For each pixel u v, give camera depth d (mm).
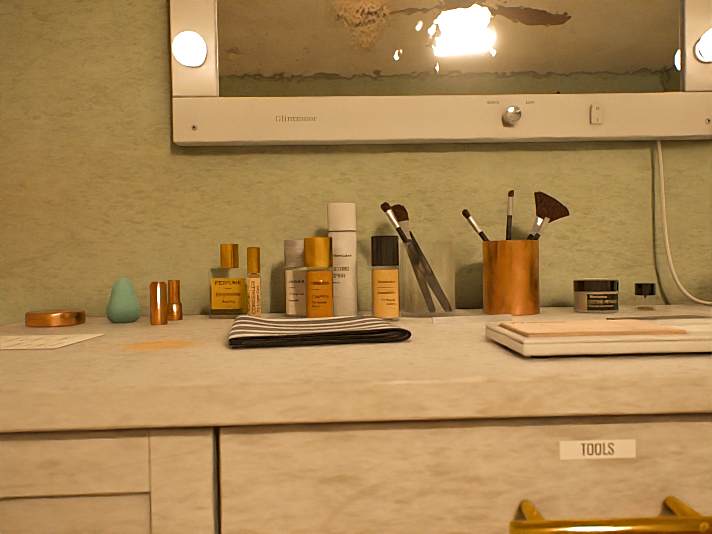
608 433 420
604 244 940
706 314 776
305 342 560
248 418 394
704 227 945
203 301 919
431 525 416
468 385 399
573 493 420
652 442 421
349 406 396
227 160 918
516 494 418
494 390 400
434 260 931
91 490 408
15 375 440
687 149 943
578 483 420
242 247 920
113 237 913
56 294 911
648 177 941
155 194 915
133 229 914
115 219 913
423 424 415
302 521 413
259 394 394
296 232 923
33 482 407
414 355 494
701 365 429
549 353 462
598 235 940
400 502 415
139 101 913
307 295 770
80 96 909
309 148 922
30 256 909
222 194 918
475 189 932
